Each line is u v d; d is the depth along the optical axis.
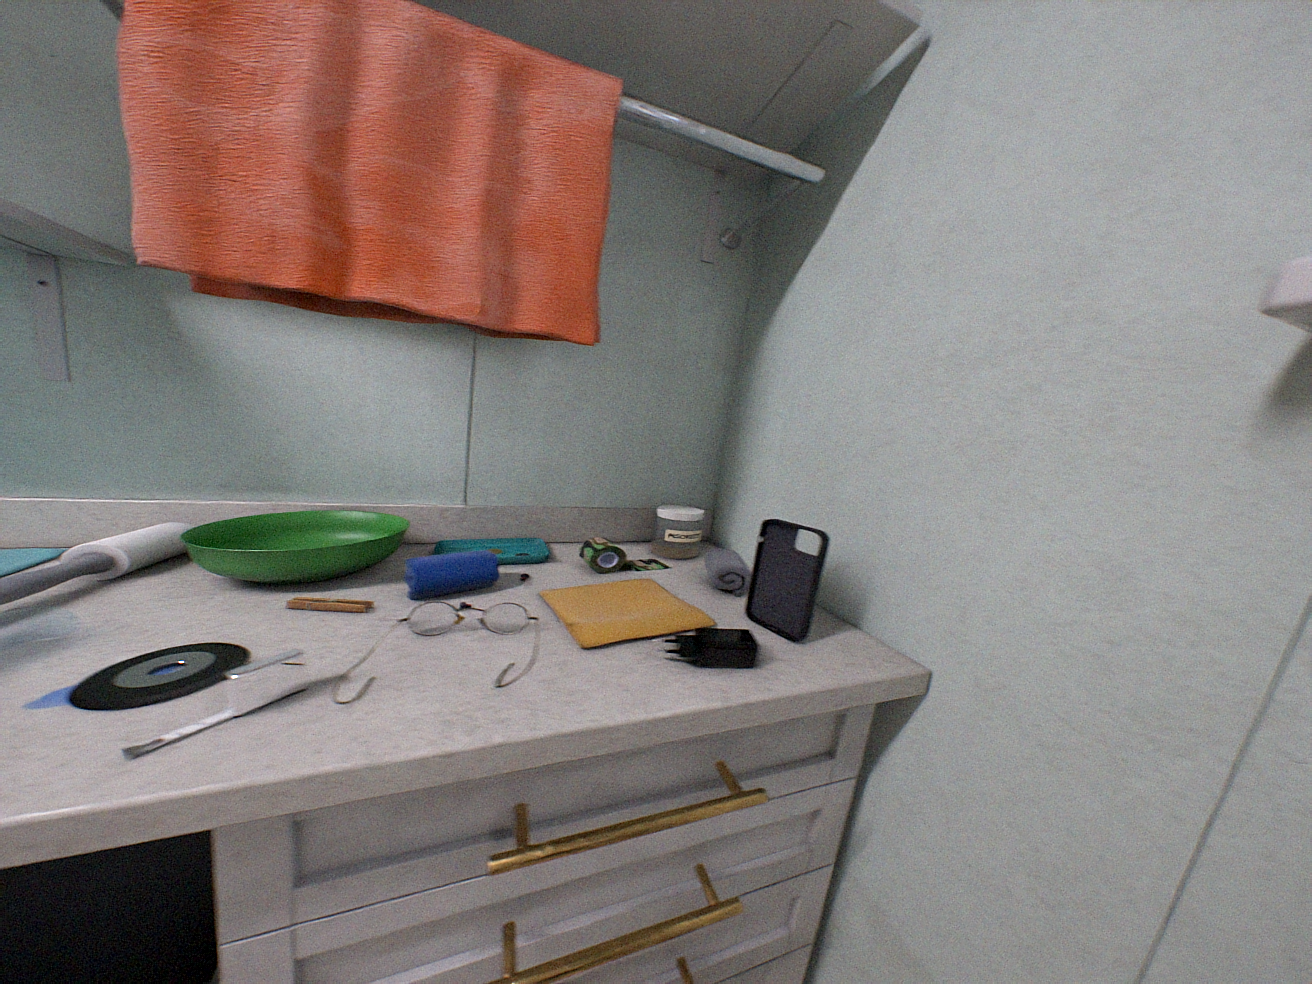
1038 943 0.299
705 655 0.348
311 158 0.345
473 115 0.384
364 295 0.376
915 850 0.387
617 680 0.325
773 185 0.689
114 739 0.231
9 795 0.195
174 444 0.527
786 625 0.427
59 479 0.499
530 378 0.648
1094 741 0.279
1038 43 0.340
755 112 0.548
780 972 0.454
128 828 0.198
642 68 0.496
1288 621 0.214
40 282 0.457
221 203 0.345
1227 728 0.229
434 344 0.596
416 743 0.246
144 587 0.416
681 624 0.413
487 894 0.308
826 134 0.575
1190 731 0.241
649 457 0.741
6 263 0.450
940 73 0.420
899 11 0.410
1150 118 0.275
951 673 0.368
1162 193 0.268
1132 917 0.257
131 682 0.271
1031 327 0.330
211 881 0.598
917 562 0.406
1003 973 0.317
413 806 0.282
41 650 0.304
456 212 0.398
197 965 0.608
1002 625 0.334
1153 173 0.272
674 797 0.349
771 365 0.658
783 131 0.577
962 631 0.362
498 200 0.400
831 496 0.518
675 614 0.426
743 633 0.369
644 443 0.732
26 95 0.430
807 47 0.453
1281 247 0.224
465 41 0.369
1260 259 0.230
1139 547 0.266
